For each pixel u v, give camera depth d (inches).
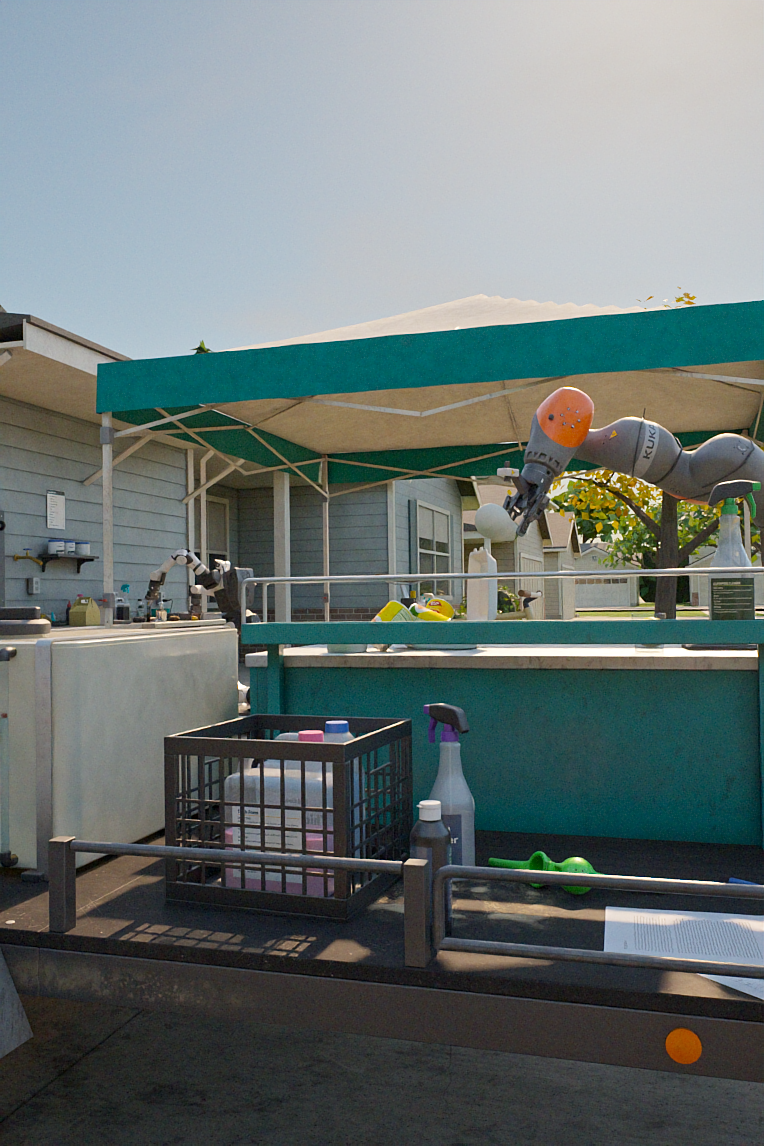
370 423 270.15
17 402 268.67
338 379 164.53
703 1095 78.52
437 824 57.50
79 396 265.13
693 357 148.12
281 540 450.39
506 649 91.69
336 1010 53.73
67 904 59.24
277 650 87.43
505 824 82.71
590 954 50.35
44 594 278.65
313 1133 73.79
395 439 278.66
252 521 523.21
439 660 84.41
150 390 174.68
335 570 509.20
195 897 63.57
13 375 239.56
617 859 73.51
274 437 258.01
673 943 55.54
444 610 98.83
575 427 88.08
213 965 56.01
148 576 334.47
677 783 78.73
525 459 89.31
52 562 282.95
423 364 160.35
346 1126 74.70
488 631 77.97
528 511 87.10
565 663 81.31
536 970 51.98
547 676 81.88
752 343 145.58
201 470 366.47
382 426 271.50
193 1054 86.93
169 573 348.74
